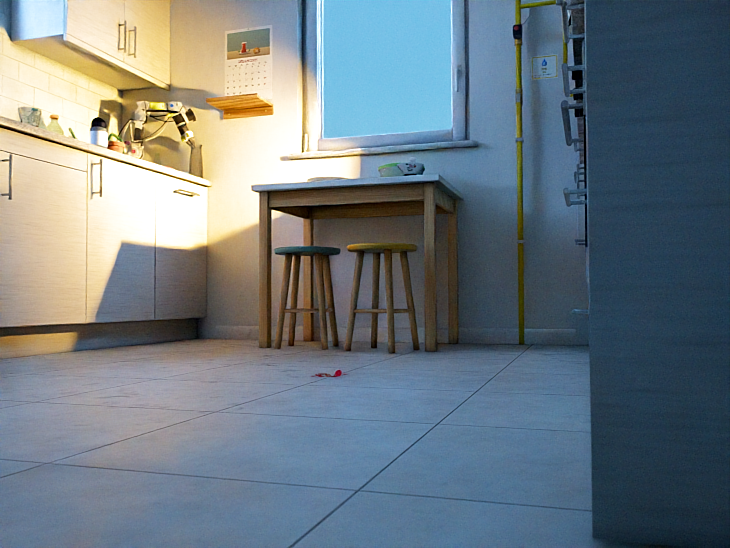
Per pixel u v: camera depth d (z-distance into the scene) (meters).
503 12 3.467
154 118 3.934
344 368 2.227
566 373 2.059
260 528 0.676
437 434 1.141
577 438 1.105
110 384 1.827
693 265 0.623
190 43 4.027
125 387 1.764
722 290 0.615
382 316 3.616
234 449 1.032
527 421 1.259
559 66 3.374
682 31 0.632
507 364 2.345
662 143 0.634
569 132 2.050
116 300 3.185
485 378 1.937
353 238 3.679
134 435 1.141
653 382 0.631
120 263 3.215
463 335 3.466
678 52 0.632
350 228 3.686
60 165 2.864
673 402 0.625
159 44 3.963
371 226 3.650
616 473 0.638
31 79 3.476
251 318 3.852
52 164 2.814
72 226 2.919
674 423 0.624
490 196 3.460
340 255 3.699
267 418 1.299
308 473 0.889
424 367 2.252
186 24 4.039
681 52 0.631
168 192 3.592
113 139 4.073
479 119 3.488
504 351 2.919
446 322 3.510
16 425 1.235
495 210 3.450
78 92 3.797
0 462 0.954
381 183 2.982
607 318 0.645
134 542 0.638
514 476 0.871
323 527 0.679
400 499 0.772
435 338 2.926
